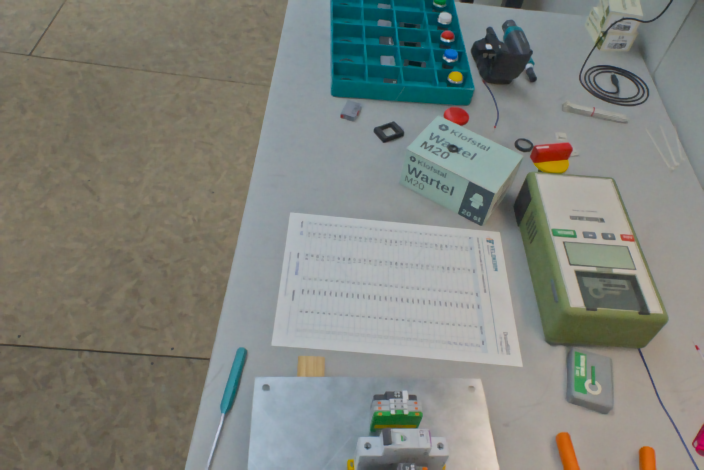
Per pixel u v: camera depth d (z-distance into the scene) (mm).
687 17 1098
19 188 1970
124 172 2064
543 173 851
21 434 1486
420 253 827
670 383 740
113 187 2015
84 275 1786
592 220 800
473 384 686
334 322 741
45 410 1527
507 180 852
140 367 1622
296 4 1201
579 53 1194
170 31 2613
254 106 2361
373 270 799
